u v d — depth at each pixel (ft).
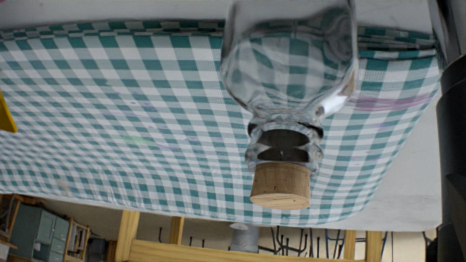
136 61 0.737
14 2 0.658
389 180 1.284
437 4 0.374
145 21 0.686
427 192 1.364
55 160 1.412
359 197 1.282
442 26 0.362
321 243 16.944
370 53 0.617
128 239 5.716
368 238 5.300
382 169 1.094
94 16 0.686
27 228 16.221
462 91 0.312
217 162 1.204
